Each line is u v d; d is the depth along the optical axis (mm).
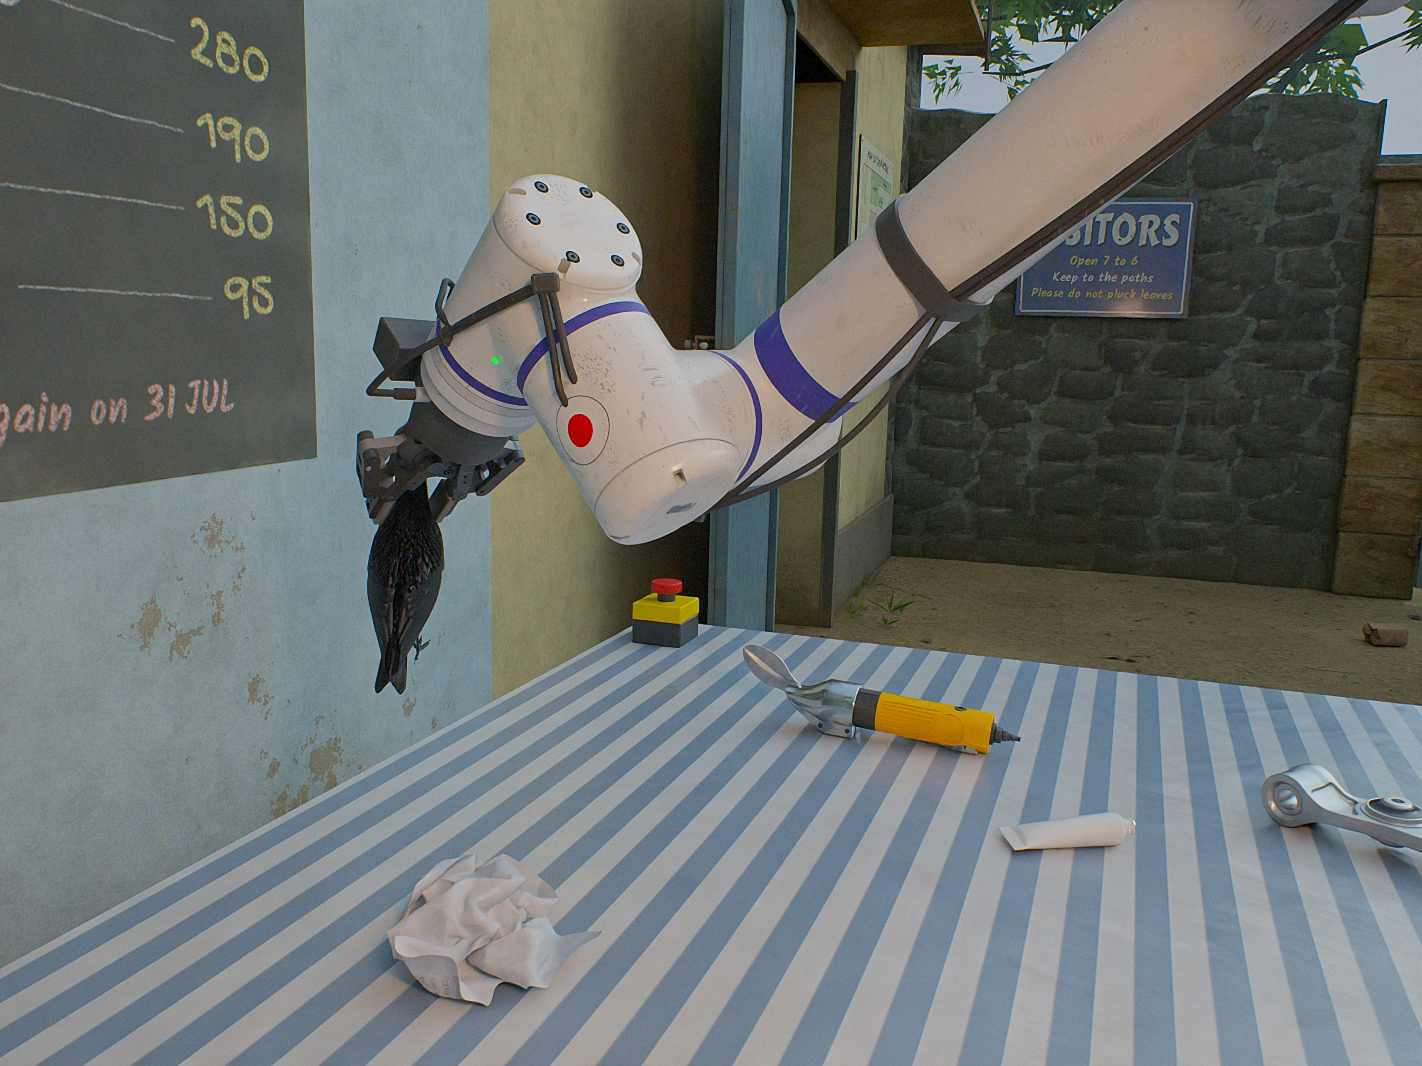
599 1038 671
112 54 1153
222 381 1335
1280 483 5593
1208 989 741
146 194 1208
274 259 1403
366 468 883
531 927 727
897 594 5297
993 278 709
